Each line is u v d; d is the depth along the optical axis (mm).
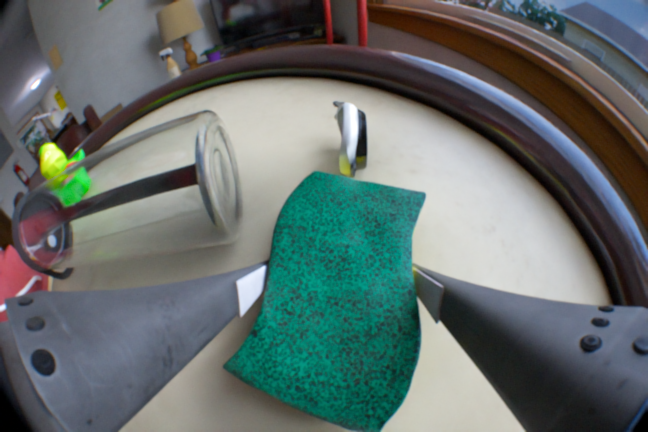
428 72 192
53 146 132
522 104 142
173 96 316
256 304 100
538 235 102
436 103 195
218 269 114
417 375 72
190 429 53
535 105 275
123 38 782
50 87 1910
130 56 918
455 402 59
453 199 129
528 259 94
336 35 1114
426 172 145
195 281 54
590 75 136
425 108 200
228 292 58
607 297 54
